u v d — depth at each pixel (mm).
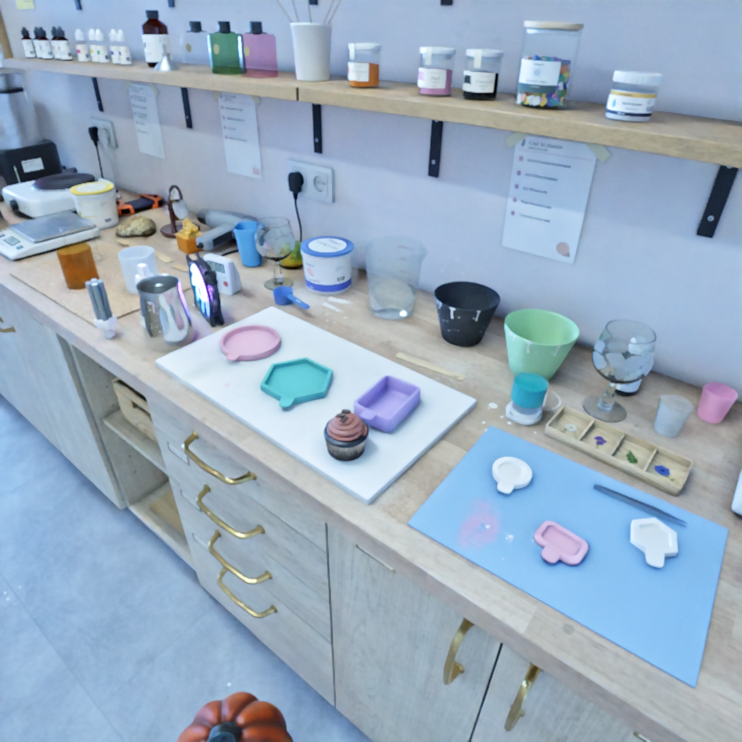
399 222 1181
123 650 1389
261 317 1072
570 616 555
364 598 819
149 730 1229
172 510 1573
